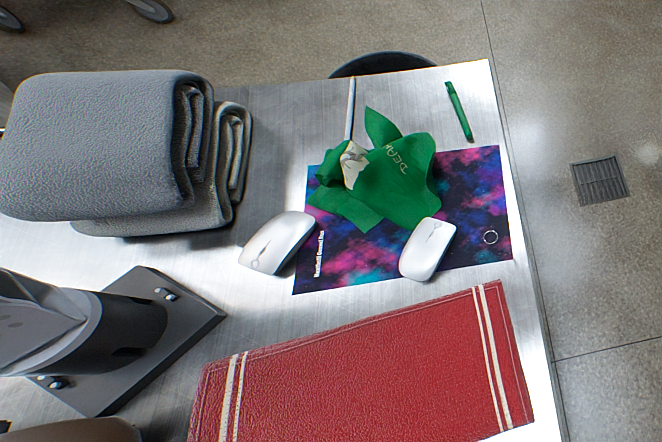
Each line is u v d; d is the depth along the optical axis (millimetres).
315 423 461
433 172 610
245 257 537
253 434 460
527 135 1756
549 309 1419
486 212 579
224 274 547
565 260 1499
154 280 529
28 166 490
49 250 564
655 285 1450
